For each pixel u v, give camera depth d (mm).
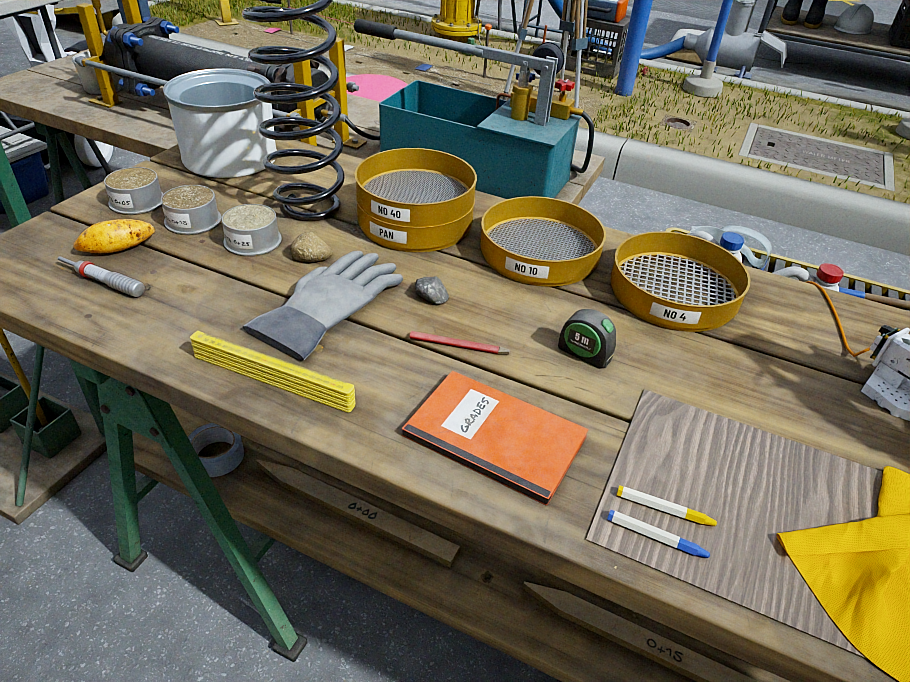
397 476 762
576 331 903
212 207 1120
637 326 995
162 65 1831
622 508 743
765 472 794
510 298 1030
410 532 1277
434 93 1791
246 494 1344
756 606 663
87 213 1146
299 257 1062
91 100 1980
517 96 1572
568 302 1031
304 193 1240
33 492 1639
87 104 1971
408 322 972
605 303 1043
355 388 865
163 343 909
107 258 1051
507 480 752
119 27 1877
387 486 767
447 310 999
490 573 1243
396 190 1162
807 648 636
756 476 788
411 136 1667
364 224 1122
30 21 2805
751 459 808
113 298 976
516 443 793
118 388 1040
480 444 788
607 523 727
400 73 3659
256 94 1038
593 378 904
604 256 1135
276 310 946
